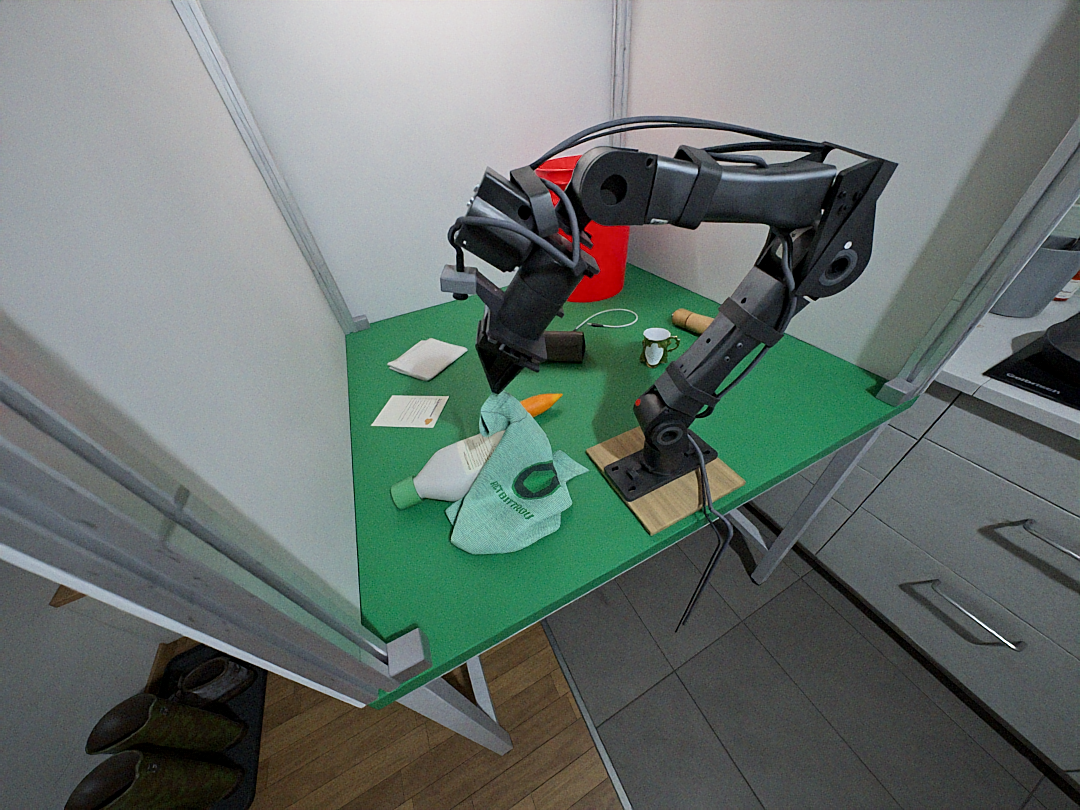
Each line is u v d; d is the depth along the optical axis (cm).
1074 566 68.3
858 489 101.3
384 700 41.0
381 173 96.2
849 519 107.0
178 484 20.4
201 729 95.4
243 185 66.9
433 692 49.4
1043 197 46.5
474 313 115.3
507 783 95.5
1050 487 67.5
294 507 40.8
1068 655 73.5
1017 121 48.0
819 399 69.8
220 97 73.6
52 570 16.5
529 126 105.0
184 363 31.3
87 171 28.3
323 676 32.2
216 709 114.0
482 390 82.9
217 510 28.5
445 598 47.8
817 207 32.3
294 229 91.9
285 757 103.8
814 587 124.8
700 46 83.2
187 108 53.7
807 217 32.8
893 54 56.1
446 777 97.5
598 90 107.4
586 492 58.6
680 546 140.8
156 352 28.4
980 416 72.9
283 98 80.7
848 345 76.9
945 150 54.8
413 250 110.5
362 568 52.2
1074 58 42.8
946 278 59.6
